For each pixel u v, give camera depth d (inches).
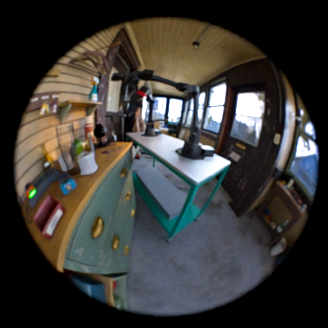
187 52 28.84
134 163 83.49
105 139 33.35
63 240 2.35
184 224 29.74
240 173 47.74
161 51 30.47
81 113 16.68
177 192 39.66
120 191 20.25
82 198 7.05
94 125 25.21
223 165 20.32
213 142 75.18
